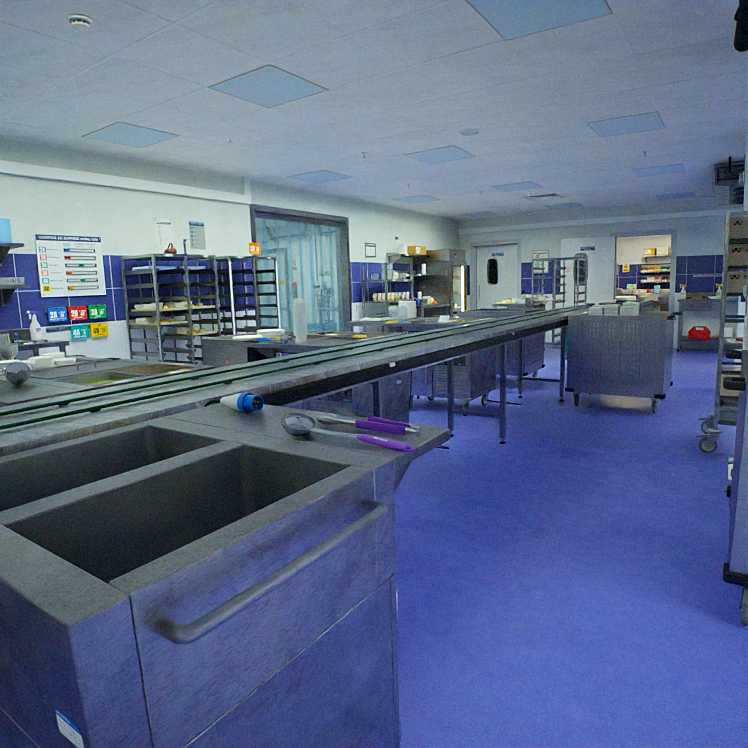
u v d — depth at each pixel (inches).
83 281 198.10
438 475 140.46
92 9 98.48
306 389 84.45
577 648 71.26
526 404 218.75
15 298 179.61
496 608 81.37
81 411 62.16
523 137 203.30
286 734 34.00
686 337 368.76
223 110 161.68
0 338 129.60
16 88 133.72
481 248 460.29
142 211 217.34
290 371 90.49
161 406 65.53
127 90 140.98
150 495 40.63
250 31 111.78
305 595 34.82
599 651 70.38
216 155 215.66
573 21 110.32
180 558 27.60
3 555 28.05
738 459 77.49
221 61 126.24
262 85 142.40
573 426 183.05
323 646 36.77
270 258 245.76
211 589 28.24
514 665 68.62
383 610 43.18
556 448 159.52
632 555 95.25
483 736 57.48
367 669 41.73
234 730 30.13
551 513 114.60
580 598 82.90
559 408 209.85
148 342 207.19
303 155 221.80
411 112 170.60
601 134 199.32
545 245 423.53
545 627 76.17
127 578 25.66
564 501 120.62
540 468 142.85
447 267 391.03
